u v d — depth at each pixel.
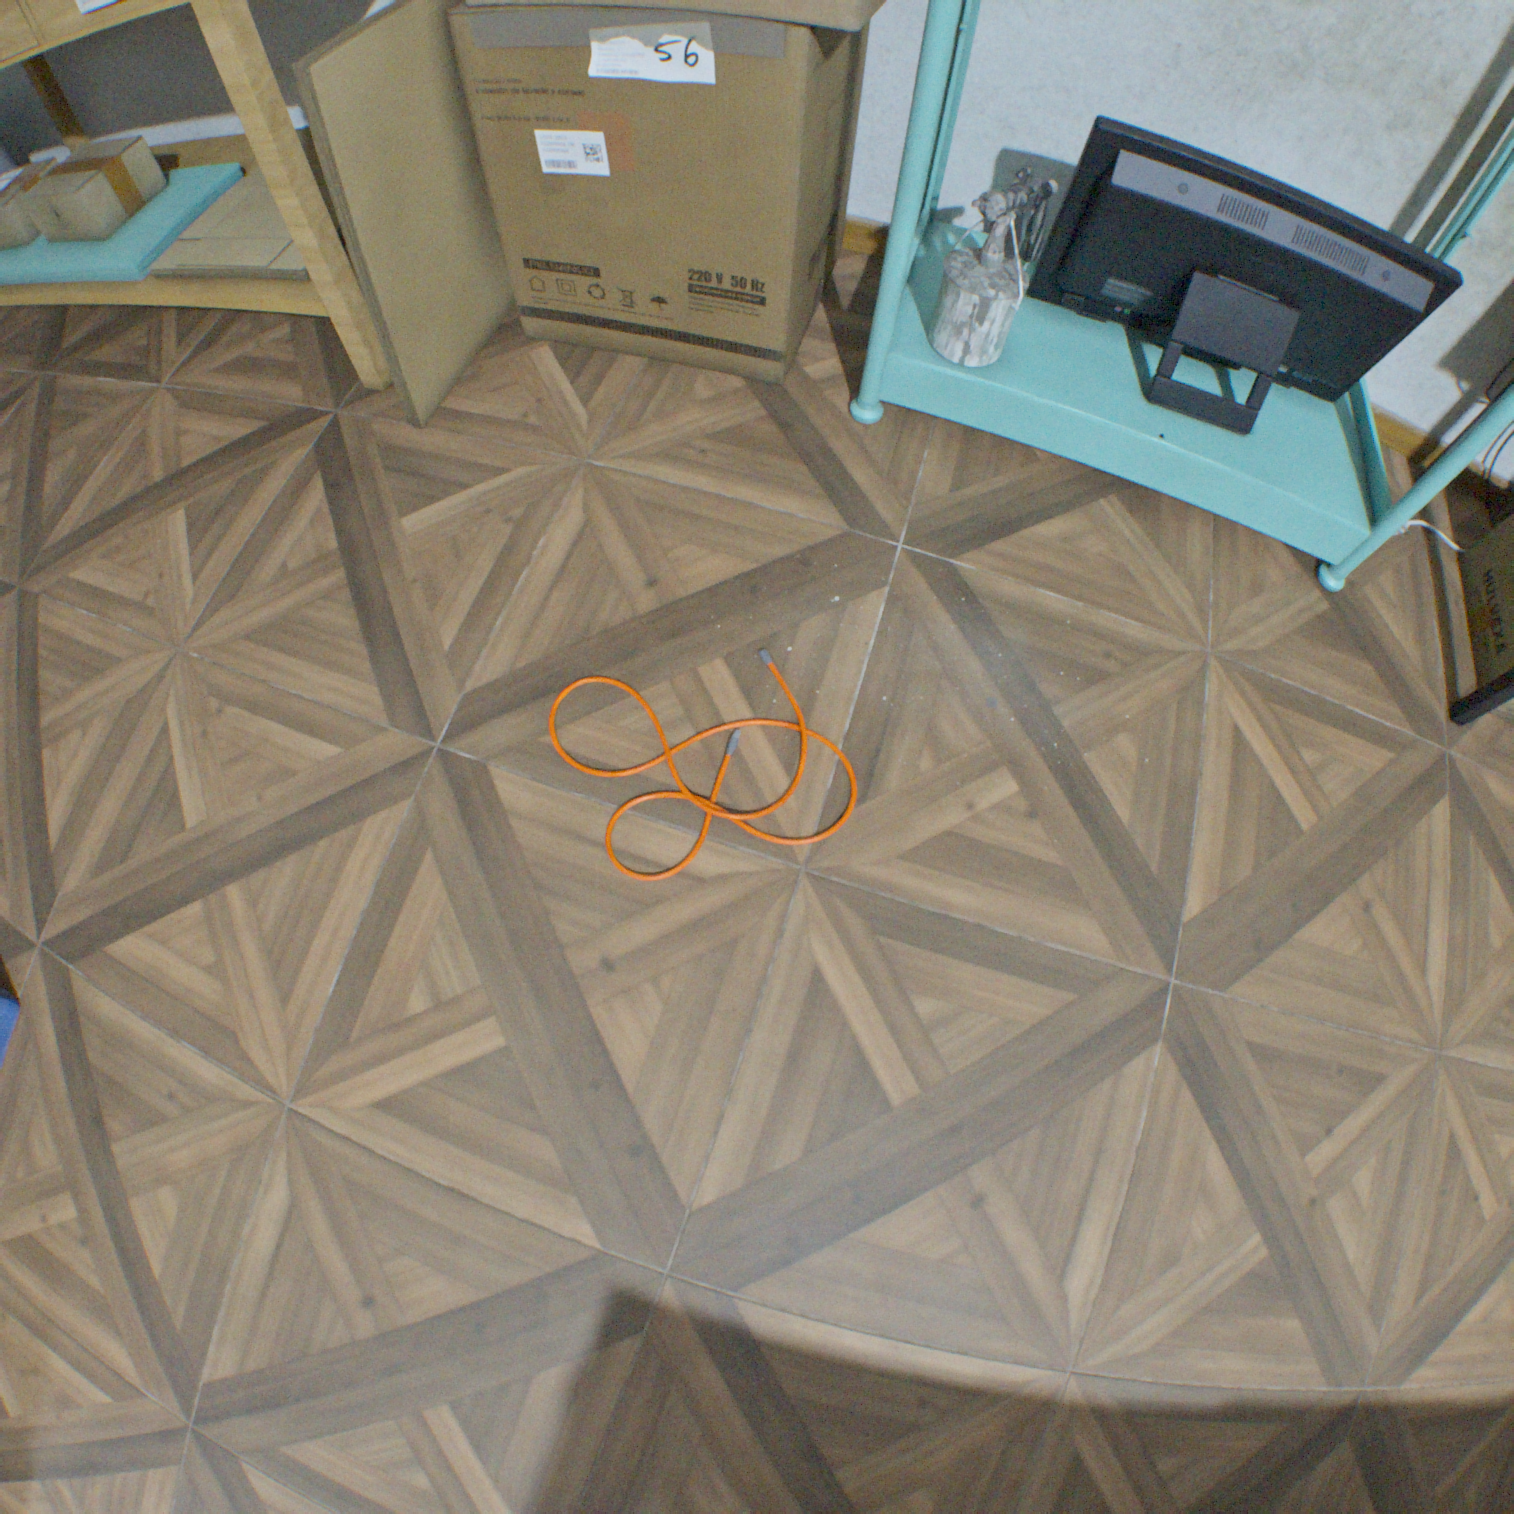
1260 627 1.016
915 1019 0.825
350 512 1.064
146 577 1.028
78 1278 0.664
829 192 0.999
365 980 0.828
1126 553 1.053
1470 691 0.989
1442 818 0.910
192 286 1.024
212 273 1.011
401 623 0.995
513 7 0.654
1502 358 0.898
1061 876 0.883
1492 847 0.893
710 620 0.998
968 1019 0.824
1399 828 0.905
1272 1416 0.630
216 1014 0.804
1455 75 0.566
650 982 0.837
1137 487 1.101
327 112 0.611
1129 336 1.046
